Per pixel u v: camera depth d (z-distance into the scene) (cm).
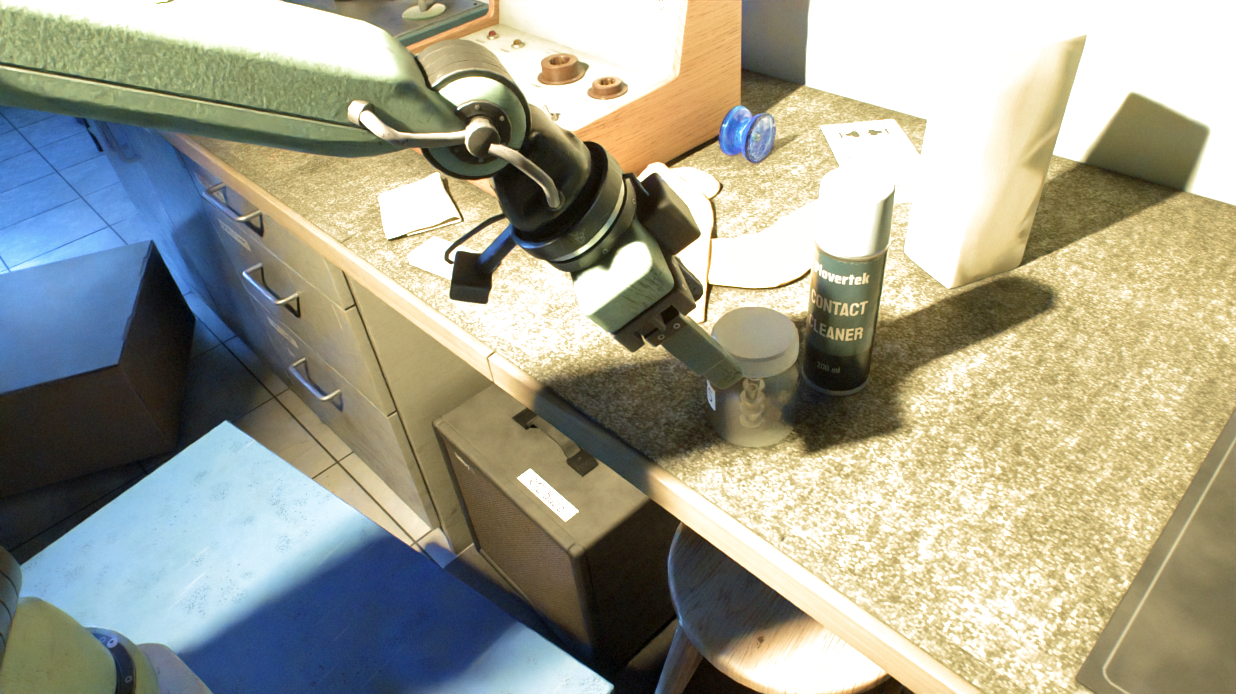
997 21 60.4
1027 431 56.6
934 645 45.2
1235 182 74.8
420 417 126.7
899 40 91.8
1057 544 49.5
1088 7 76.2
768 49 105.8
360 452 153.7
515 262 78.5
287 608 68.5
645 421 60.5
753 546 51.8
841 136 92.2
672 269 43.5
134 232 252.9
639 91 83.2
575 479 112.9
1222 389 58.0
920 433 57.3
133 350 167.9
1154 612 45.2
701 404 61.4
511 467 115.7
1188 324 63.5
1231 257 69.5
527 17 101.8
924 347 64.1
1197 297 65.9
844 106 98.4
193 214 152.5
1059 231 74.6
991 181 63.1
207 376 194.9
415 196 89.1
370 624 66.6
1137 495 51.7
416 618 66.7
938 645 45.2
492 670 62.6
